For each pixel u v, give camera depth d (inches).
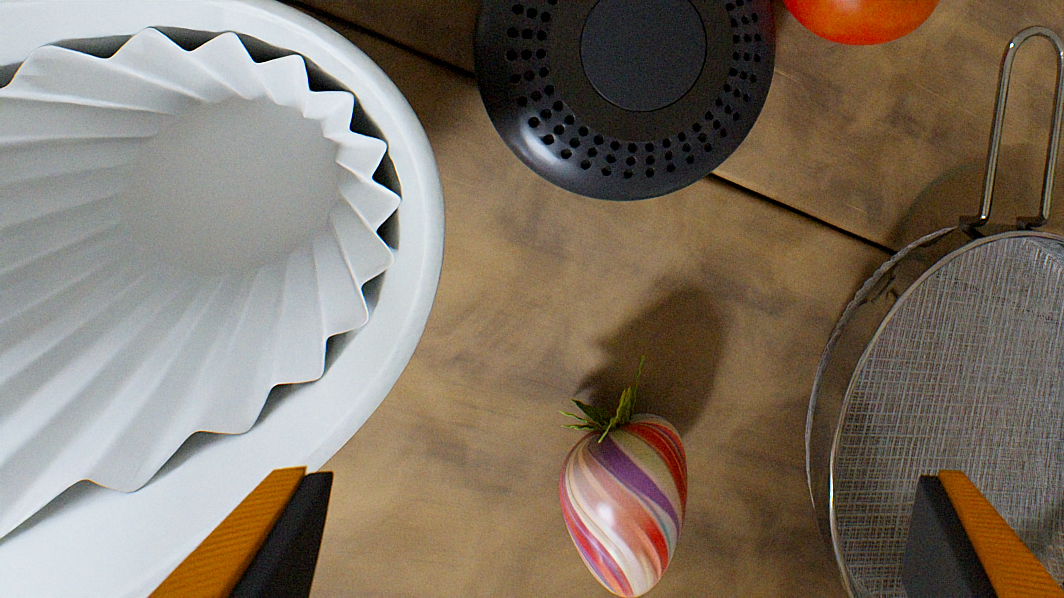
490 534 8.51
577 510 7.58
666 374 9.36
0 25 5.01
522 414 8.68
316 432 5.43
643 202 9.32
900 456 10.59
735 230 9.78
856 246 10.49
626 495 7.50
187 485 5.48
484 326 8.55
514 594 8.60
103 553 5.25
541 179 8.85
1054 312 11.79
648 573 7.56
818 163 10.29
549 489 8.77
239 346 6.34
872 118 10.66
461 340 8.45
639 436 7.93
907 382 10.74
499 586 8.54
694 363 9.50
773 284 9.97
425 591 8.27
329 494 2.11
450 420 8.38
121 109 6.53
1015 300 11.50
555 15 7.52
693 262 9.54
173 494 5.45
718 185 9.74
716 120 8.29
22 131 5.81
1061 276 11.93
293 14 5.31
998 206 11.48
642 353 9.25
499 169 8.67
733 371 9.71
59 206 6.44
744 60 8.37
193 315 6.75
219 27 5.70
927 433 10.80
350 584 8.02
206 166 7.25
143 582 5.04
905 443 10.62
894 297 9.58
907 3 8.37
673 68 7.98
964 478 2.37
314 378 5.87
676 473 7.92
